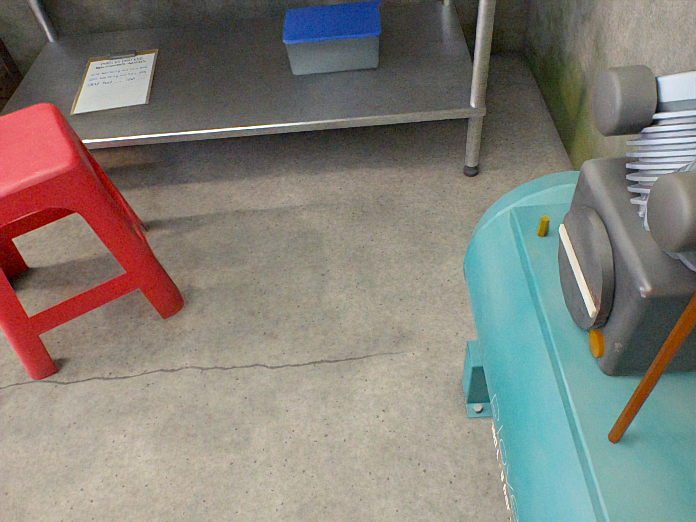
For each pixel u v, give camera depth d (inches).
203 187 66.78
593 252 23.61
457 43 65.97
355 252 58.06
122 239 47.90
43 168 42.36
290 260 58.09
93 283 58.29
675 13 40.81
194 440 46.12
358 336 51.36
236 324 53.37
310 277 56.38
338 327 52.18
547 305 28.17
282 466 44.10
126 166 70.65
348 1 74.67
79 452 46.28
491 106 72.45
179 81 65.63
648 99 21.49
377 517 41.06
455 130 69.84
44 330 48.63
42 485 44.72
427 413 45.96
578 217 25.05
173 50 70.57
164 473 44.53
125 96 64.15
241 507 42.33
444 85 60.56
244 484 43.44
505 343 32.42
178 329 53.56
